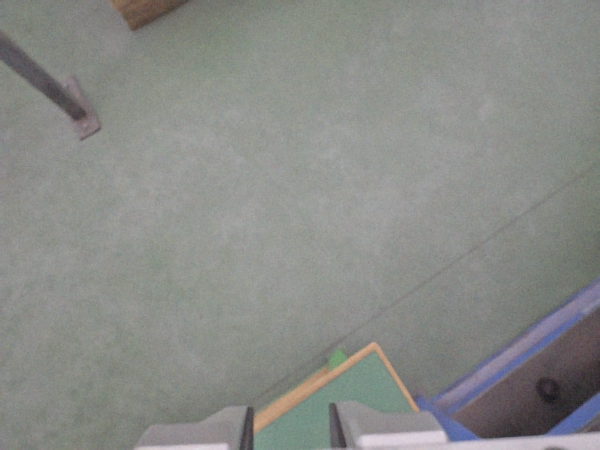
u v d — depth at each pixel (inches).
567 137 49.32
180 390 42.92
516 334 43.13
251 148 50.69
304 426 10.83
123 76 54.51
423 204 47.68
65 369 44.01
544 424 30.12
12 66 41.94
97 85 54.28
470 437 25.46
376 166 49.30
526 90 51.38
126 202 49.31
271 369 43.15
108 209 49.14
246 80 53.54
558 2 54.95
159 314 45.29
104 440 41.82
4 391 43.60
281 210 48.20
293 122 51.48
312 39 54.95
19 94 54.37
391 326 43.90
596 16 54.06
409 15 55.39
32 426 42.49
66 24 57.39
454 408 31.74
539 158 48.70
